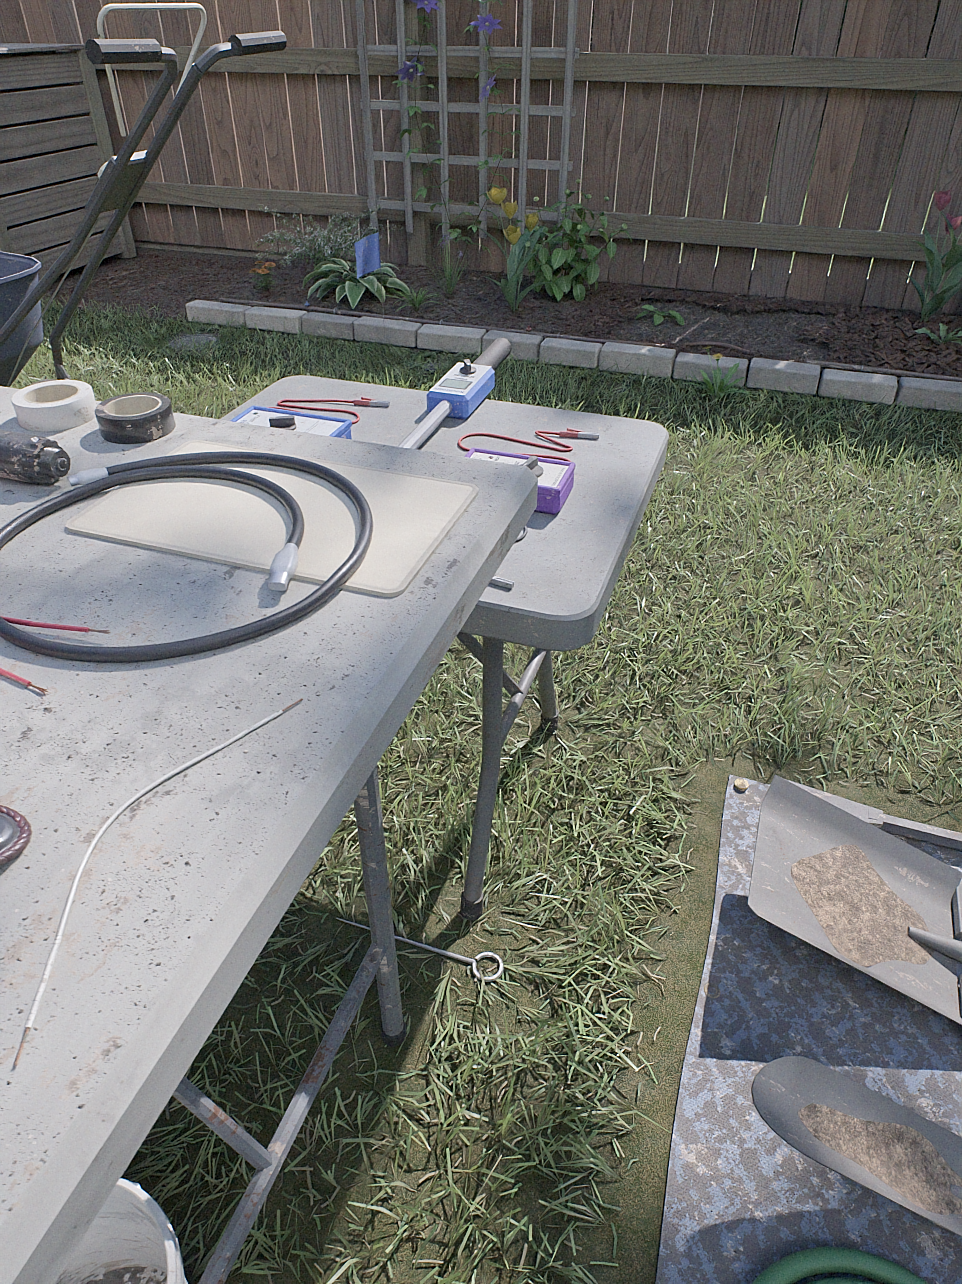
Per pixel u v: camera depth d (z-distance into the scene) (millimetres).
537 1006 1052
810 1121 846
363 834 782
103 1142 248
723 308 3214
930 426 2434
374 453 607
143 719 382
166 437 629
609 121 3285
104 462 595
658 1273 827
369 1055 1003
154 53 1151
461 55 3212
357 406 1168
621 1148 921
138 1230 774
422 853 1214
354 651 422
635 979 1081
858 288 3327
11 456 549
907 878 1167
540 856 1237
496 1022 1035
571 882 1200
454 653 1621
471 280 3517
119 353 3000
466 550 500
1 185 3396
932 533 1986
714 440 2228
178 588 468
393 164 3648
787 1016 1039
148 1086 265
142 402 647
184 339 3127
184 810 339
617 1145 924
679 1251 842
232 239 4097
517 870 1201
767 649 1631
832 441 2400
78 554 496
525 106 3228
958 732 1446
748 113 3121
